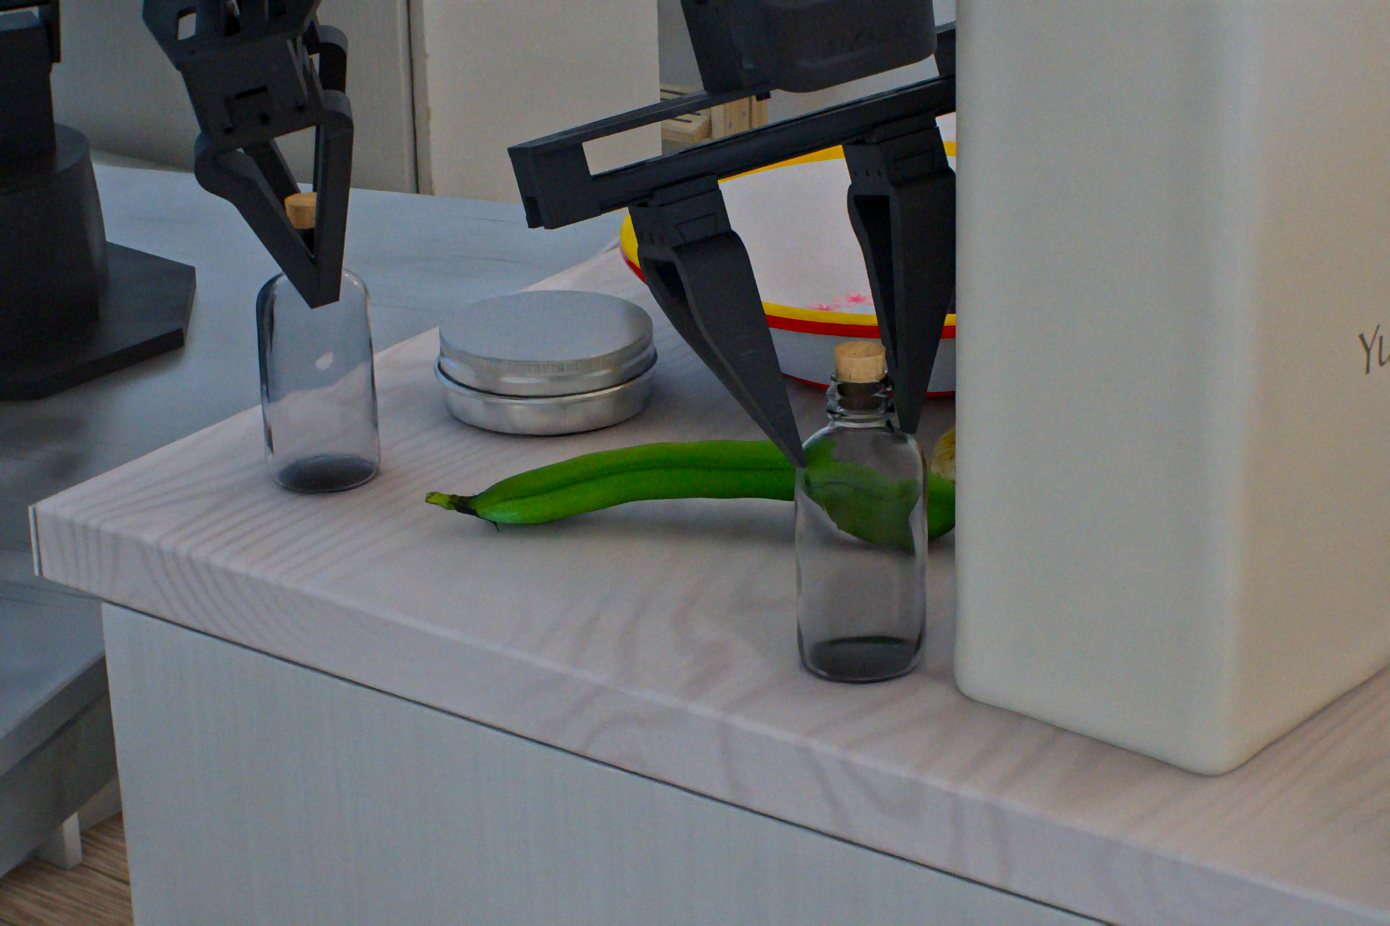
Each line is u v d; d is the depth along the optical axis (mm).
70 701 1246
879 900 1027
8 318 1532
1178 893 959
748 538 1163
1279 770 998
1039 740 1020
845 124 1015
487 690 1098
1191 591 977
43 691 1235
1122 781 995
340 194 1141
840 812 1025
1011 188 977
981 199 984
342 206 1145
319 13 3049
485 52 3068
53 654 1263
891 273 1049
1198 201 935
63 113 3294
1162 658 993
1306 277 965
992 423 1007
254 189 1135
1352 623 1035
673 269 1041
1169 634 989
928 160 1021
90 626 1286
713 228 1006
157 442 1456
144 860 1232
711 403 1279
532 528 1175
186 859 1218
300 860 1180
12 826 1221
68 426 1475
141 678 1200
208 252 1686
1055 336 983
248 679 1166
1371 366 1006
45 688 1237
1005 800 987
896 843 1015
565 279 1411
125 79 3227
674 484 1162
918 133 1019
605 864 1091
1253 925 947
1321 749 1010
